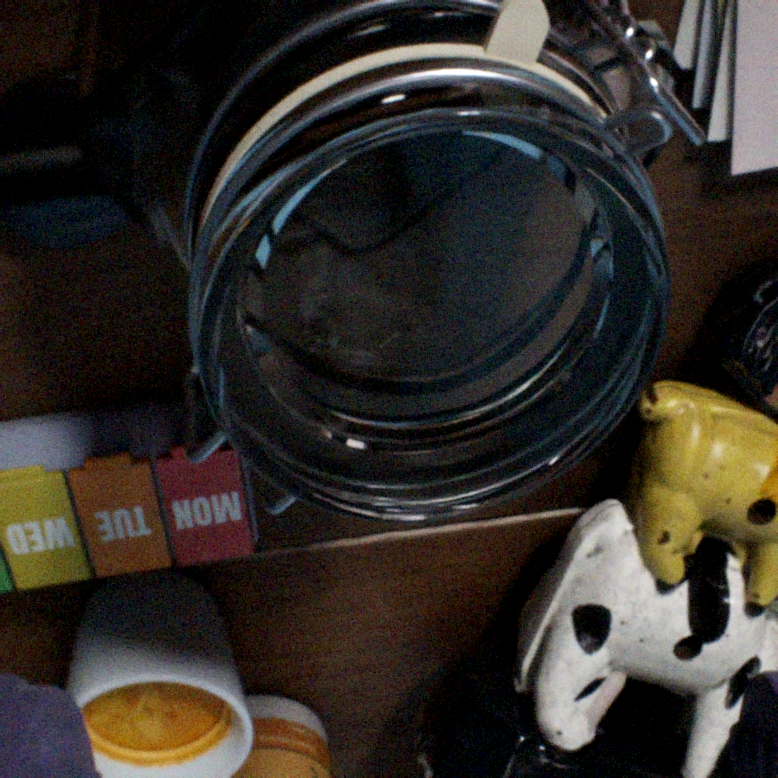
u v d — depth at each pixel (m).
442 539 0.472
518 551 0.485
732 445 0.424
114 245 0.366
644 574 0.438
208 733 0.454
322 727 0.518
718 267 0.420
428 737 0.469
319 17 0.232
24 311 0.373
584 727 0.451
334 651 0.499
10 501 0.383
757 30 0.354
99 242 0.365
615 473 0.470
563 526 0.482
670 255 0.413
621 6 0.247
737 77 0.363
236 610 0.473
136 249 0.369
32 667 0.469
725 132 0.377
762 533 0.437
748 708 0.096
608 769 0.458
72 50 0.326
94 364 0.391
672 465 0.422
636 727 0.480
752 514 0.439
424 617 0.497
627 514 0.445
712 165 0.394
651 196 0.242
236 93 0.237
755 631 0.457
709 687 0.463
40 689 0.089
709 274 0.421
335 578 0.473
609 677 0.456
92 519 0.394
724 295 0.428
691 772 0.470
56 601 0.450
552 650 0.446
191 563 0.454
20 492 0.381
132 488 0.390
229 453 0.390
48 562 0.402
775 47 0.359
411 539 0.469
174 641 0.422
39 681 0.475
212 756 0.452
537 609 0.460
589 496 0.475
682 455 0.420
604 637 0.442
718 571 0.452
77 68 0.330
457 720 0.459
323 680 0.508
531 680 0.464
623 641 0.443
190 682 0.413
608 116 0.229
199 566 0.455
